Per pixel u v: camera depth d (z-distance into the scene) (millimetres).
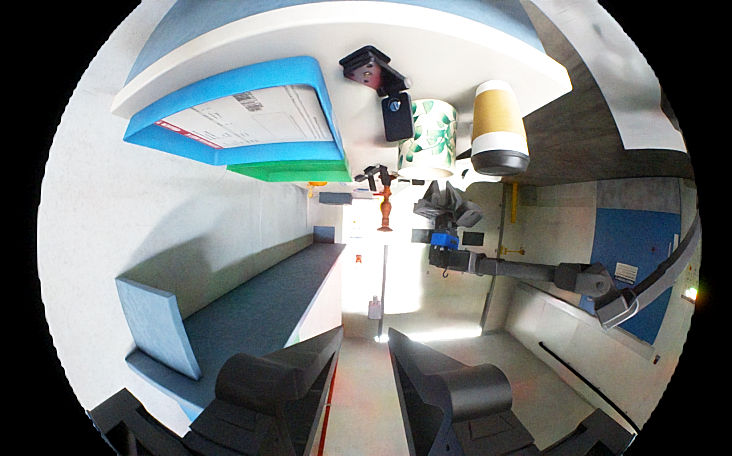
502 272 267
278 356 58
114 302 150
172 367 182
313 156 373
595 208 2062
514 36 98
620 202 1466
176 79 106
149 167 224
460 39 98
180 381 171
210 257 451
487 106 145
